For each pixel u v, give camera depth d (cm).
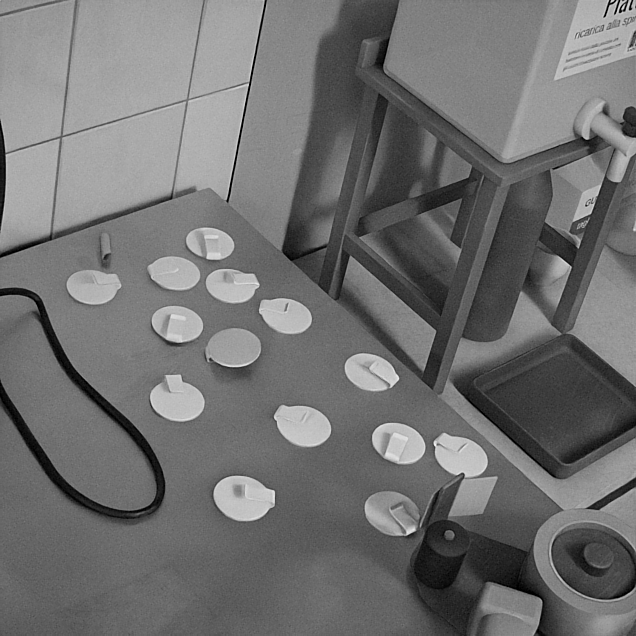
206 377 135.0
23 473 122.1
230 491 124.7
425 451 133.2
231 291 144.3
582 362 171.7
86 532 118.7
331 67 162.1
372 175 179.8
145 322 139.0
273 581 118.6
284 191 170.0
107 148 146.3
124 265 144.7
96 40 136.5
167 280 143.7
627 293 184.5
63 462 123.9
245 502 124.1
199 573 117.8
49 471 122.2
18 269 141.2
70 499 121.0
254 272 147.6
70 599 113.3
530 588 118.0
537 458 157.8
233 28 148.0
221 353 136.1
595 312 180.3
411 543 124.5
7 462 122.6
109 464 124.8
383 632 116.8
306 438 131.1
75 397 129.9
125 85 142.7
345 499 126.9
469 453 133.6
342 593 119.0
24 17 129.1
